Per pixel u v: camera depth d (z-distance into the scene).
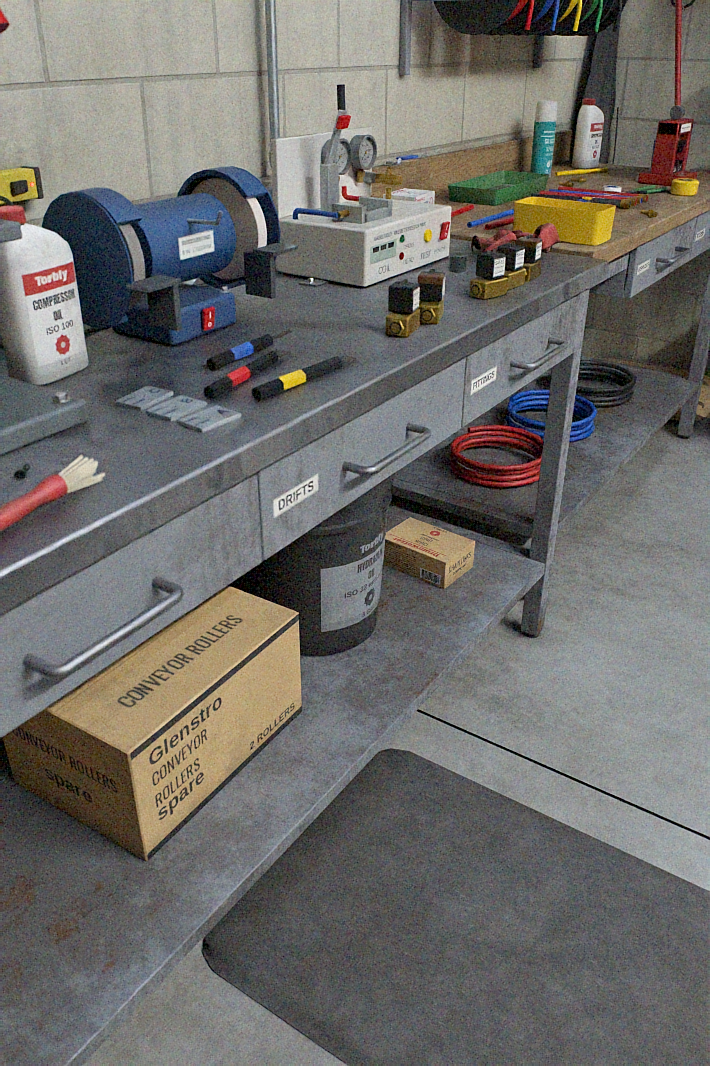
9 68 1.337
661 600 2.294
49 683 0.823
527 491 2.352
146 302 1.259
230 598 1.514
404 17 2.099
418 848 1.579
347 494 1.176
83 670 0.855
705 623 2.205
